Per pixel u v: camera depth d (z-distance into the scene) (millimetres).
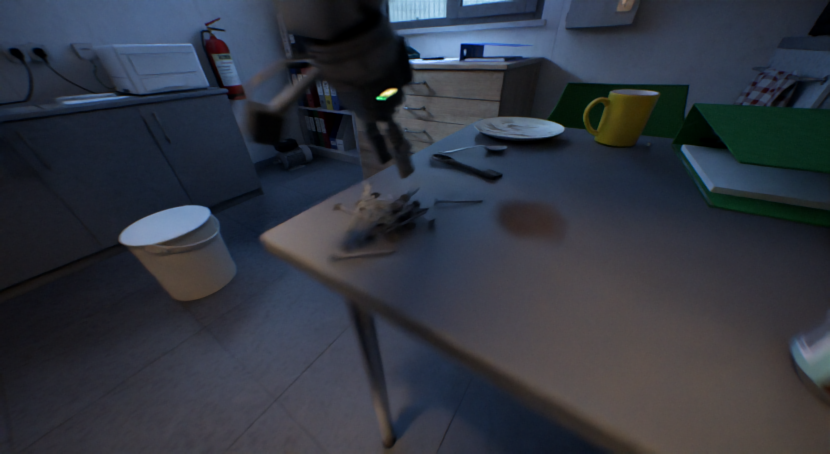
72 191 1275
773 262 252
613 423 150
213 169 1733
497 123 684
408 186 413
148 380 912
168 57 1479
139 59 1393
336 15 160
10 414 836
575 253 271
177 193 1614
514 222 320
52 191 1239
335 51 180
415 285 241
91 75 1563
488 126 664
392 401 836
